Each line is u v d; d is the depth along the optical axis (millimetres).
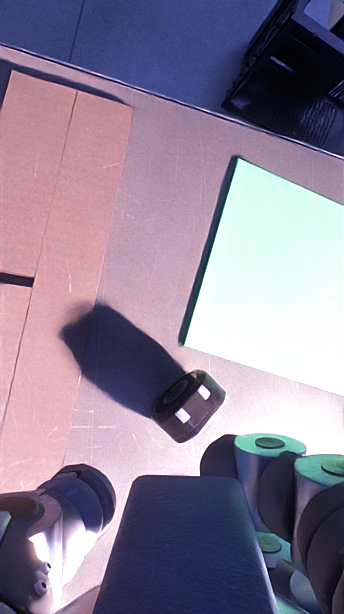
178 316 311
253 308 325
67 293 283
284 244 338
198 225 321
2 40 1077
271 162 345
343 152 1322
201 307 313
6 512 105
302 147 355
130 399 296
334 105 1329
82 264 287
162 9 1214
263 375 326
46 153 287
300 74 1244
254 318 325
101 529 135
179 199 319
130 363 298
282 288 334
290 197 343
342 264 352
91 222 292
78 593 275
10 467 264
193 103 1216
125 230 305
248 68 1074
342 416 343
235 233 326
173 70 1207
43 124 288
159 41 1203
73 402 278
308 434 333
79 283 286
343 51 916
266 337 326
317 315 341
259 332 325
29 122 285
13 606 79
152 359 302
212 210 326
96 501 130
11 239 276
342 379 342
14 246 276
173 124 323
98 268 290
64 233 286
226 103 1216
